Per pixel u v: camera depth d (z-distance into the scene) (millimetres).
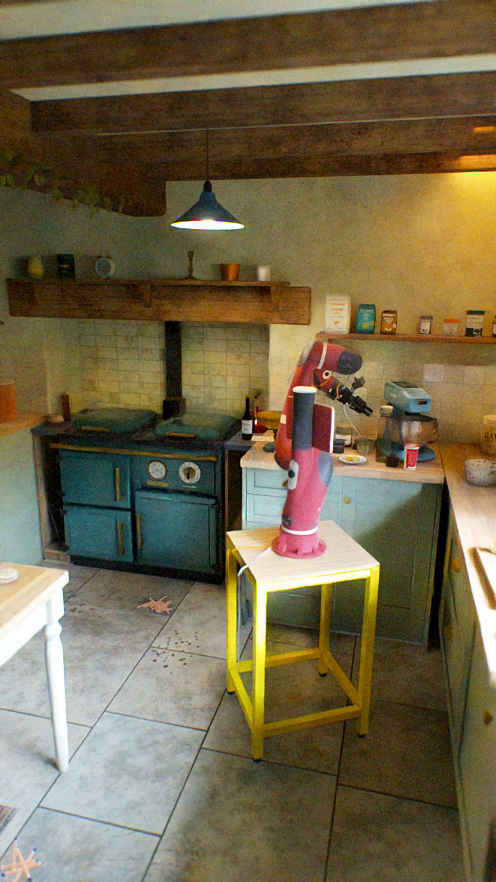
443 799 1986
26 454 3427
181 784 2033
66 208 3282
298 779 2059
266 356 3619
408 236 2893
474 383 2977
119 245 3260
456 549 2283
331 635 2913
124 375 3881
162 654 2746
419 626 2826
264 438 3090
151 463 3268
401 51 1290
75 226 3295
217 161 2777
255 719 2075
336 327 2911
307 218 2987
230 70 1418
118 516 3352
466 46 1259
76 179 2277
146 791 2003
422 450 2772
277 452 2256
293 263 3057
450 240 2852
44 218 3327
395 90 1701
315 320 3101
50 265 3389
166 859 1766
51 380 3616
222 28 1348
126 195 2635
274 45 1331
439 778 2071
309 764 2125
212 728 2291
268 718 2348
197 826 1875
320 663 2585
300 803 1964
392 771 2099
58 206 3290
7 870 1727
